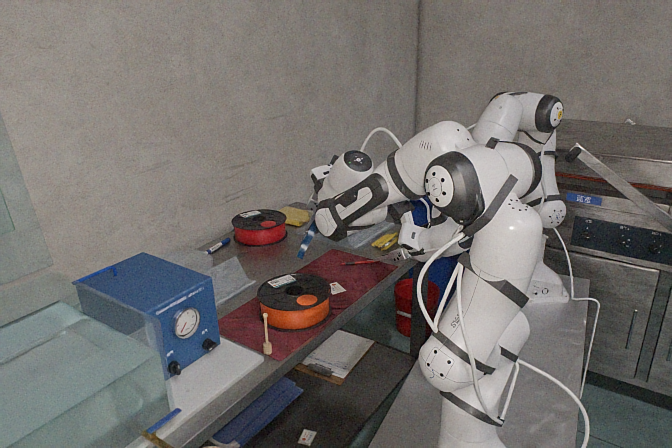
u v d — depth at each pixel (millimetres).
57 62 1335
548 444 1174
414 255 1411
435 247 1347
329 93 2336
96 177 1489
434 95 2981
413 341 2021
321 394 1860
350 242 1825
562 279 1882
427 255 1386
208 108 1778
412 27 2844
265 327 1210
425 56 2935
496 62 2721
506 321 881
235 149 1924
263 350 1250
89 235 1508
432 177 828
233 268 1661
